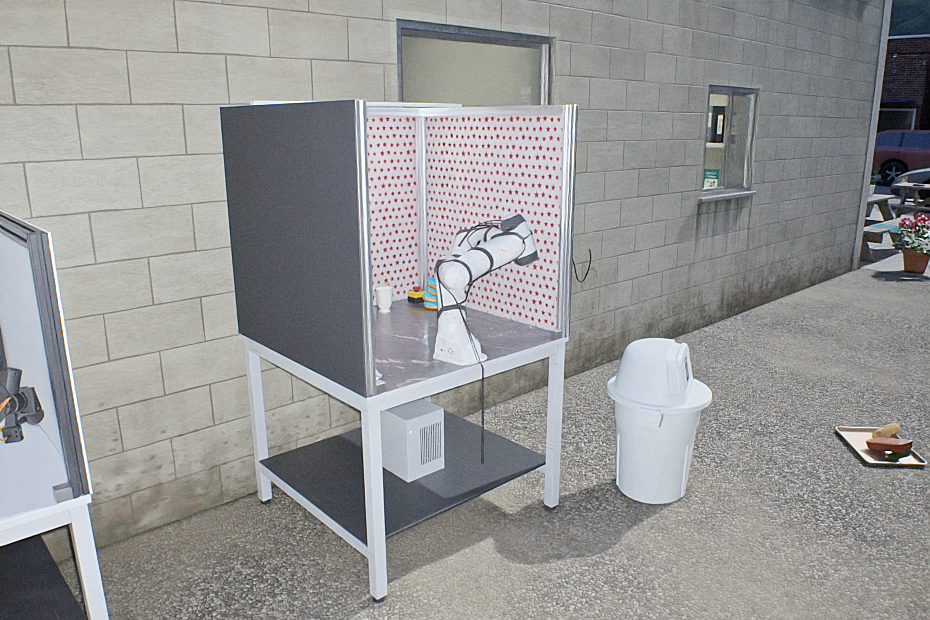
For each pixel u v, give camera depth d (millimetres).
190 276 2967
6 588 2285
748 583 2700
